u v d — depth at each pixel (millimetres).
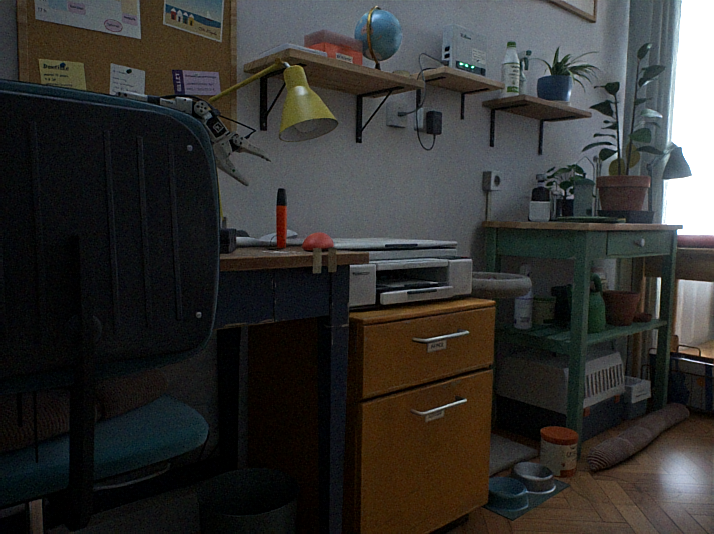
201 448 1477
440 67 1773
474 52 1935
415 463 1308
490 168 2195
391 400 1240
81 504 690
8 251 632
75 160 680
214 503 1198
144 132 735
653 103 2698
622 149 2766
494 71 2166
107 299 699
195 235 777
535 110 2184
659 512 1607
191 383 1445
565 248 1931
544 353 2247
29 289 644
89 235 688
